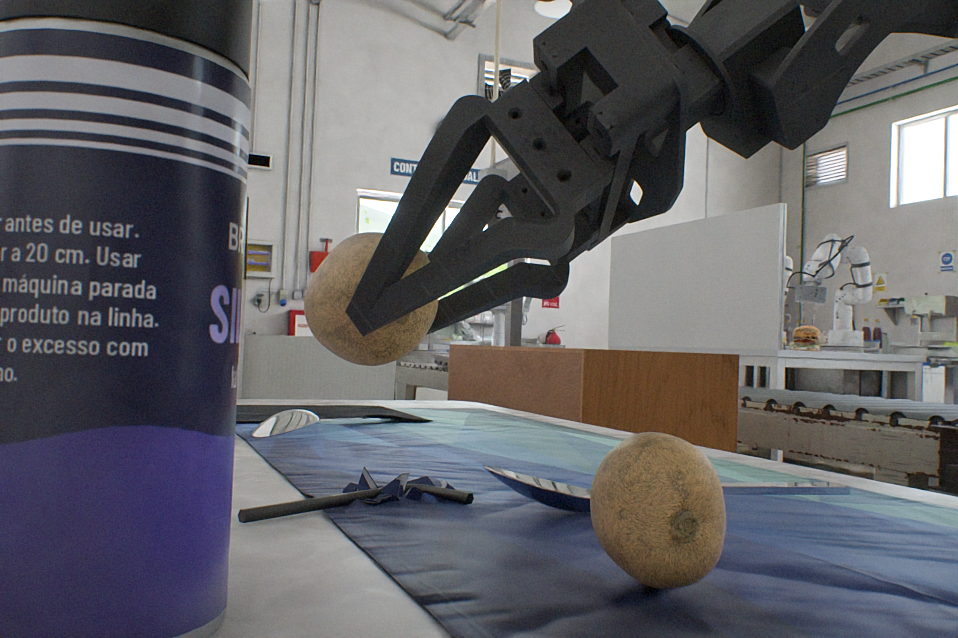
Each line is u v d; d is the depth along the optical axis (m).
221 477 0.204
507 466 0.498
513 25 8.589
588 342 8.901
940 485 1.530
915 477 1.626
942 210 8.007
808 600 0.247
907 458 1.619
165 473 0.187
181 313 0.189
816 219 9.485
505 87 8.603
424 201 0.244
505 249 0.236
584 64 0.223
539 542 0.308
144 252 0.183
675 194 0.271
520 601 0.235
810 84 0.272
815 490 0.386
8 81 0.180
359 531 0.315
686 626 0.219
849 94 9.130
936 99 8.126
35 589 0.175
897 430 1.654
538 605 0.232
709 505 0.237
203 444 0.196
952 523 0.375
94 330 0.178
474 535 0.316
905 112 8.448
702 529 0.236
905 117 8.446
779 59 0.272
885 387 5.334
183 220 0.190
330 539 0.304
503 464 0.511
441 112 8.244
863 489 0.465
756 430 2.010
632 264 4.217
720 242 3.592
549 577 0.261
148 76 0.184
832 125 9.333
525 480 0.380
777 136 0.284
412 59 8.127
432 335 6.285
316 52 7.738
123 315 0.181
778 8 0.269
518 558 0.284
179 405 0.189
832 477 0.514
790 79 0.267
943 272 7.965
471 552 0.290
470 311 0.310
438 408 0.950
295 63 7.656
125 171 0.181
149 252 0.184
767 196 9.958
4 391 0.177
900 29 0.283
